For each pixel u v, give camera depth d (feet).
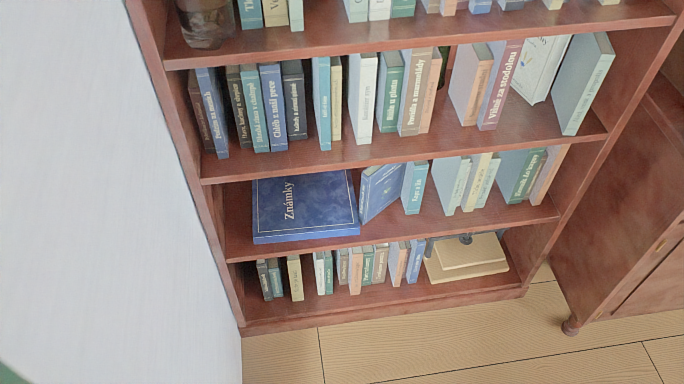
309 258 5.406
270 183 4.433
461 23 2.804
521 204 4.427
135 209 2.154
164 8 2.803
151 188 2.446
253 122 3.228
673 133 3.336
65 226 1.469
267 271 4.675
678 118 3.396
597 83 3.208
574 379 4.938
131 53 2.372
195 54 2.620
